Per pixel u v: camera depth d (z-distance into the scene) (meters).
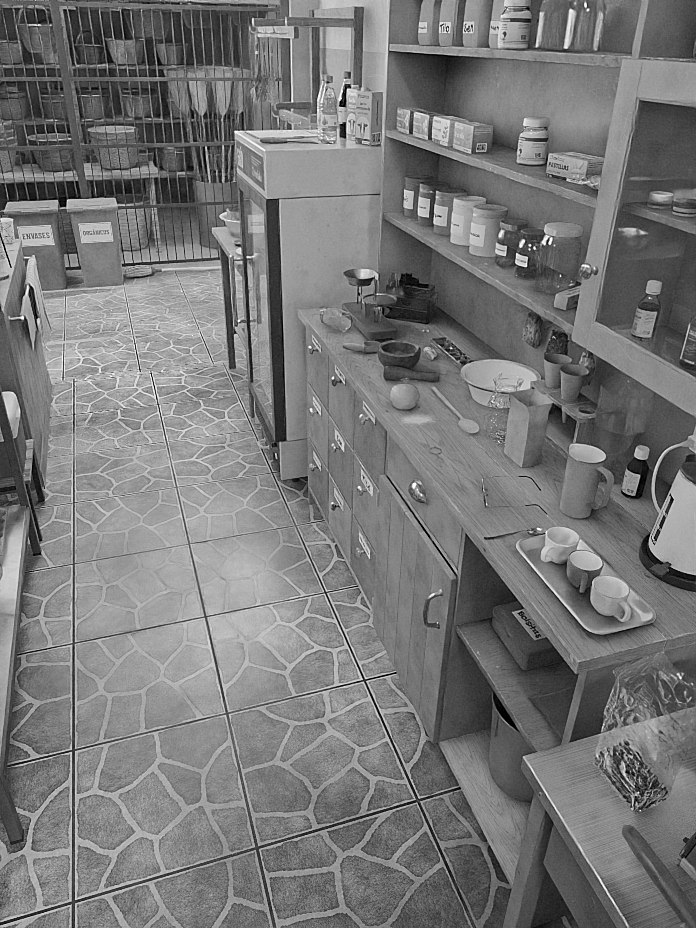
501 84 2.184
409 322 2.680
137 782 2.028
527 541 1.505
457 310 2.684
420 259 2.818
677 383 1.334
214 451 3.631
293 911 1.737
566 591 1.391
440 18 2.190
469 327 2.612
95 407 4.029
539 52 1.628
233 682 2.345
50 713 2.227
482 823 1.835
